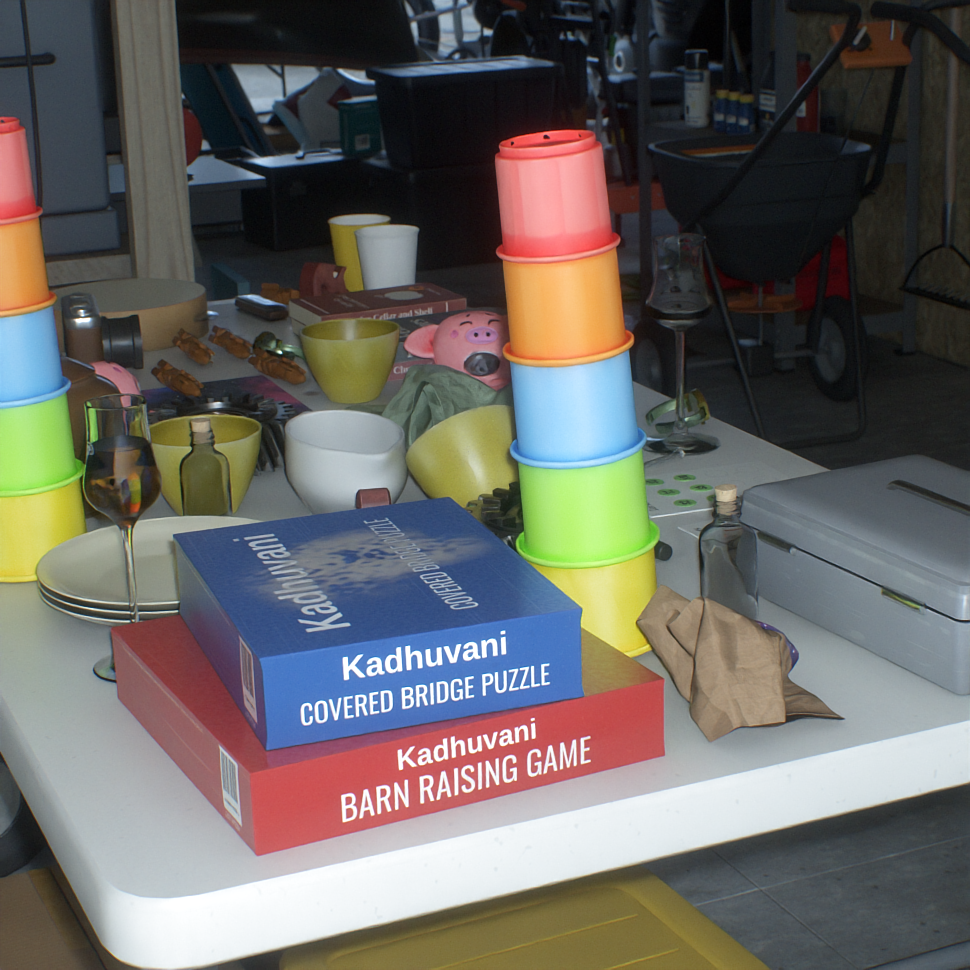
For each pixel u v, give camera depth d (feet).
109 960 7.011
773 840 8.995
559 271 4.294
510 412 5.406
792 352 15.874
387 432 5.631
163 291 7.909
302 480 5.448
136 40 9.970
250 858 3.696
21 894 7.493
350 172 23.420
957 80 15.885
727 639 4.096
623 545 4.487
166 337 7.668
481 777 3.874
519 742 3.893
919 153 16.987
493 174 21.684
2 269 4.996
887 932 8.191
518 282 4.344
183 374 6.932
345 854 3.699
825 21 18.000
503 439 5.350
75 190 10.307
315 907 3.646
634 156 23.147
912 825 9.083
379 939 6.329
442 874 3.735
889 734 4.117
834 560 4.563
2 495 5.111
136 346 7.155
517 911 6.494
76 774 4.066
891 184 17.444
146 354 7.594
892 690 4.332
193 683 4.066
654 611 4.377
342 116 23.688
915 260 17.235
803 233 14.869
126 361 7.184
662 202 22.672
